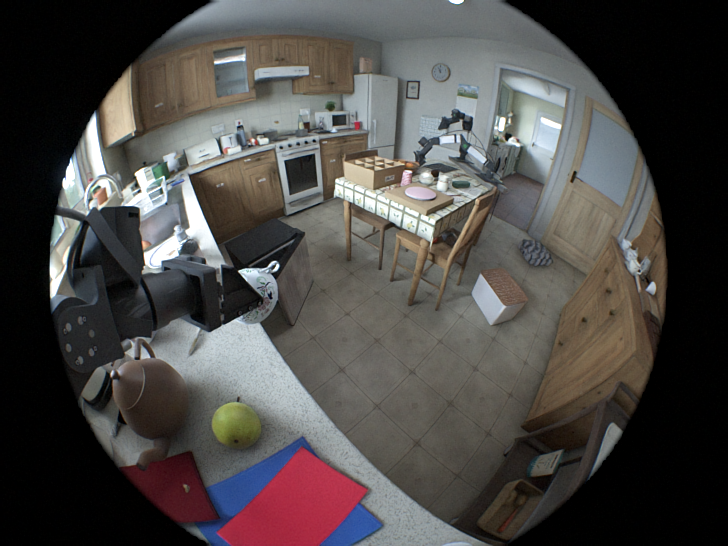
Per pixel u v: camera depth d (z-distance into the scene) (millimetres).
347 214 1624
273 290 333
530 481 546
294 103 2266
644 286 495
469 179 1597
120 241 114
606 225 1412
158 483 134
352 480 211
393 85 2369
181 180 1229
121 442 160
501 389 1082
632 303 431
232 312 245
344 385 1160
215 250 582
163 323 166
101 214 89
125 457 140
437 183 1324
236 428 208
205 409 268
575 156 1405
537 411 803
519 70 1369
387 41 2240
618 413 274
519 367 1173
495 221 2633
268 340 376
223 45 1090
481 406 1023
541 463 549
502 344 1316
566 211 1796
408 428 973
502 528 367
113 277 107
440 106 2440
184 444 214
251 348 362
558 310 1499
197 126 1669
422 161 1624
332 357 1290
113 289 118
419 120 2803
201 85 1252
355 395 1117
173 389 221
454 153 2622
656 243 488
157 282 162
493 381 1128
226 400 286
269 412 281
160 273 176
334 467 228
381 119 2615
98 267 86
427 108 2595
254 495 180
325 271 1862
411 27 1562
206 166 1574
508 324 1436
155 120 1138
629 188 965
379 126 2667
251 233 1457
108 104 477
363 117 2566
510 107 4110
